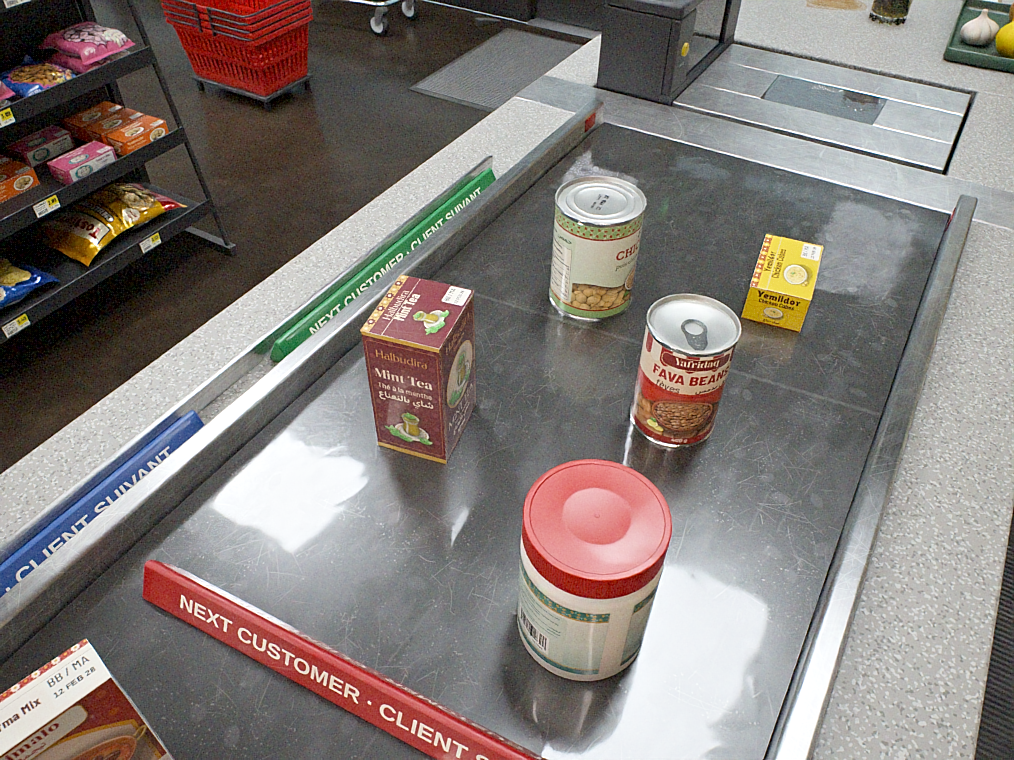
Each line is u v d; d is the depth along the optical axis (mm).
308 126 2952
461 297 613
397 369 600
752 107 1156
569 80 1217
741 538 608
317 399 713
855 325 794
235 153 2799
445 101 3115
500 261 869
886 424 656
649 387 647
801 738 469
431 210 917
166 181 2656
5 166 1908
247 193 2604
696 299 651
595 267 750
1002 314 809
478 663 533
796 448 675
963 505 632
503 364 749
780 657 538
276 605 563
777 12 1438
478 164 980
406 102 3106
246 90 3034
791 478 651
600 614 462
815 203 962
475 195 935
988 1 1430
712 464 661
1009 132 1103
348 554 595
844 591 541
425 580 579
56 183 1938
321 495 635
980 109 1155
